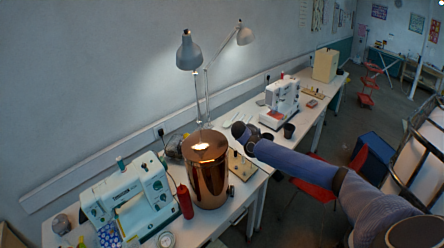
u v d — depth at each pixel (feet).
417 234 0.346
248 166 3.361
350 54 21.477
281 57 6.739
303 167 2.113
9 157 1.567
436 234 0.277
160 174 2.195
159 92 3.559
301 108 5.174
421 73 14.181
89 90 2.494
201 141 2.493
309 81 6.987
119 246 1.877
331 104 9.902
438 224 0.303
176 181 3.156
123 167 2.094
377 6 16.043
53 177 2.276
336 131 8.316
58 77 2.027
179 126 4.075
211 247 4.103
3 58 1.231
